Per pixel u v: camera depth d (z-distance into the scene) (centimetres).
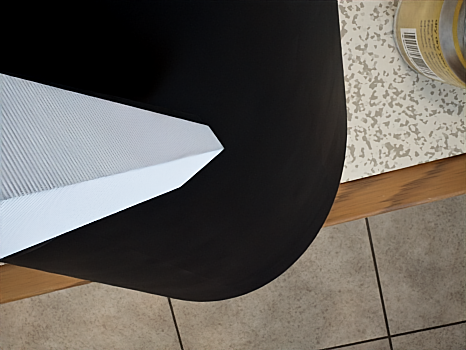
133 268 12.6
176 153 6.0
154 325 124.9
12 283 43.0
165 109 6.7
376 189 41.3
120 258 11.6
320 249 121.1
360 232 120.3
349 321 124.3
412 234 120.3
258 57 9.2
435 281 122.3
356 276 122.2
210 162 10.0
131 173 5.1
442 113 40.2
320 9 11.5
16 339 125.9
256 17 8.6
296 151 13.2
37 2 5.3
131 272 13.0
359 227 120.1
